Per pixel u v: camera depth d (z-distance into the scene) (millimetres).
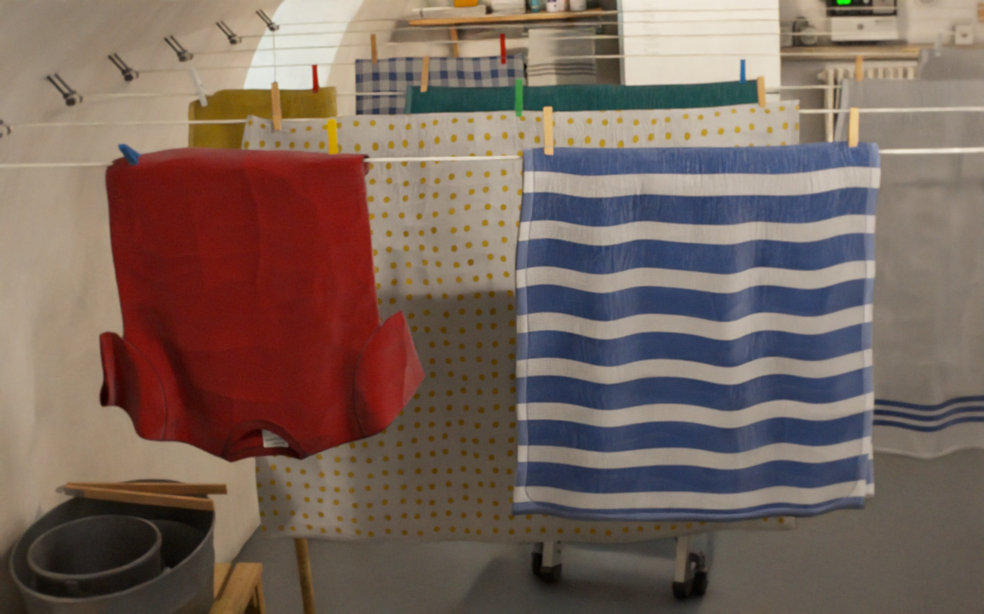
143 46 2787
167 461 3569
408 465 2110
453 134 1932
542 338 1678
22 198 2536
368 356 1699
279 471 2108
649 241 1630
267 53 4889
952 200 2231
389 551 4042
